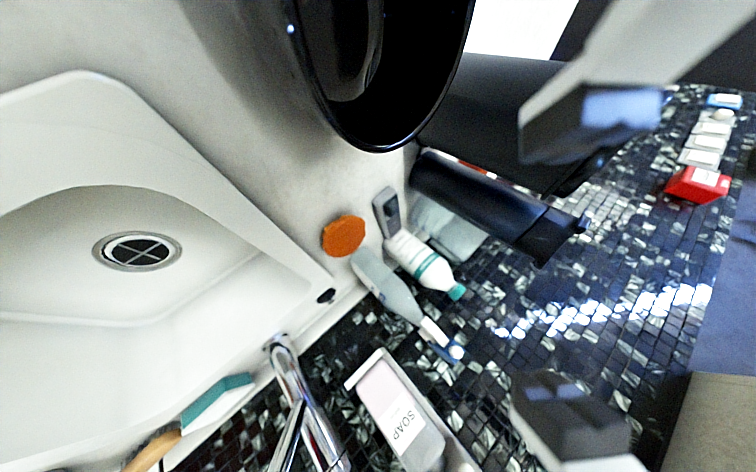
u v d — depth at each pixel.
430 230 0.379
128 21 0.076
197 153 0.110
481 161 0.185
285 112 0.135
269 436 0.328
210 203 0.130
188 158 0.108
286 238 0.197
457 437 0.296
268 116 0.130
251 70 0.110
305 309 0.355
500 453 0.280
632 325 0.342
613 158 0.576
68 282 0.206
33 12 0.063
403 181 0.303
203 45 0.093
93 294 0.228
